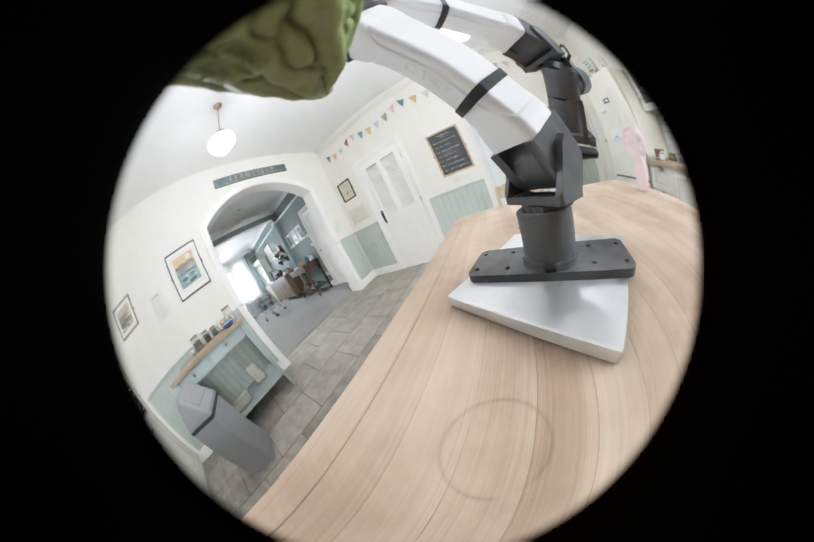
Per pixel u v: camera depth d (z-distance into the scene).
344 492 0.050
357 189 2.859
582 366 0.070
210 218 1.243
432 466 0.064
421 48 0.065
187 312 0.902
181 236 0.905
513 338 0.129
